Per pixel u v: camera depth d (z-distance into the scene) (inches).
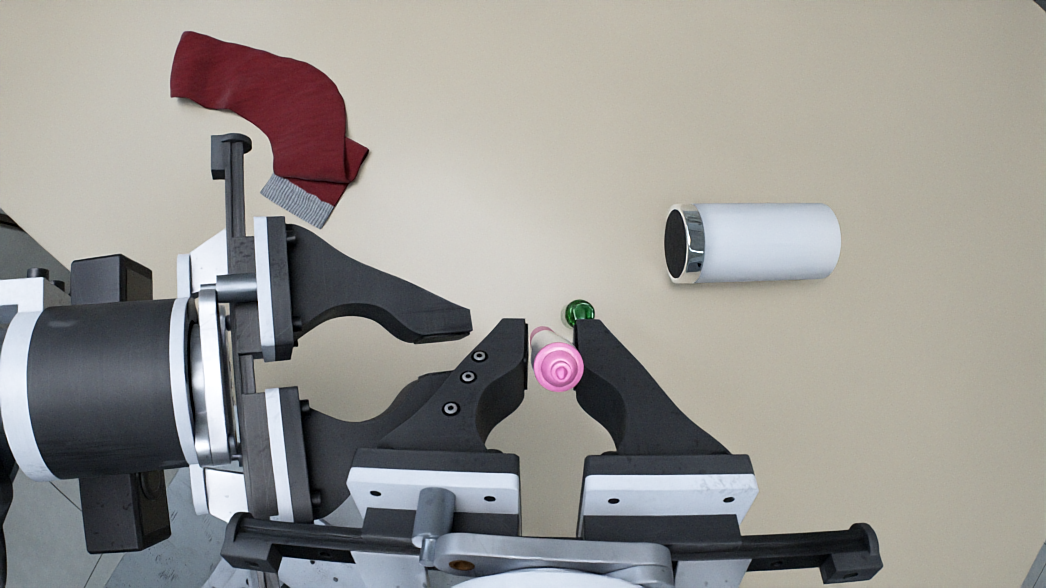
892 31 18.47
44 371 5.33
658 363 17.30
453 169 17.48
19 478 42.52
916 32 18.52
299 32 17.61
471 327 8.28
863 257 17.80
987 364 17.74
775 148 17.93
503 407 7.30
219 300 6.57
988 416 17.62
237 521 5.59
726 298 17.52
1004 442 17.58
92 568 42.30
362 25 17.70
